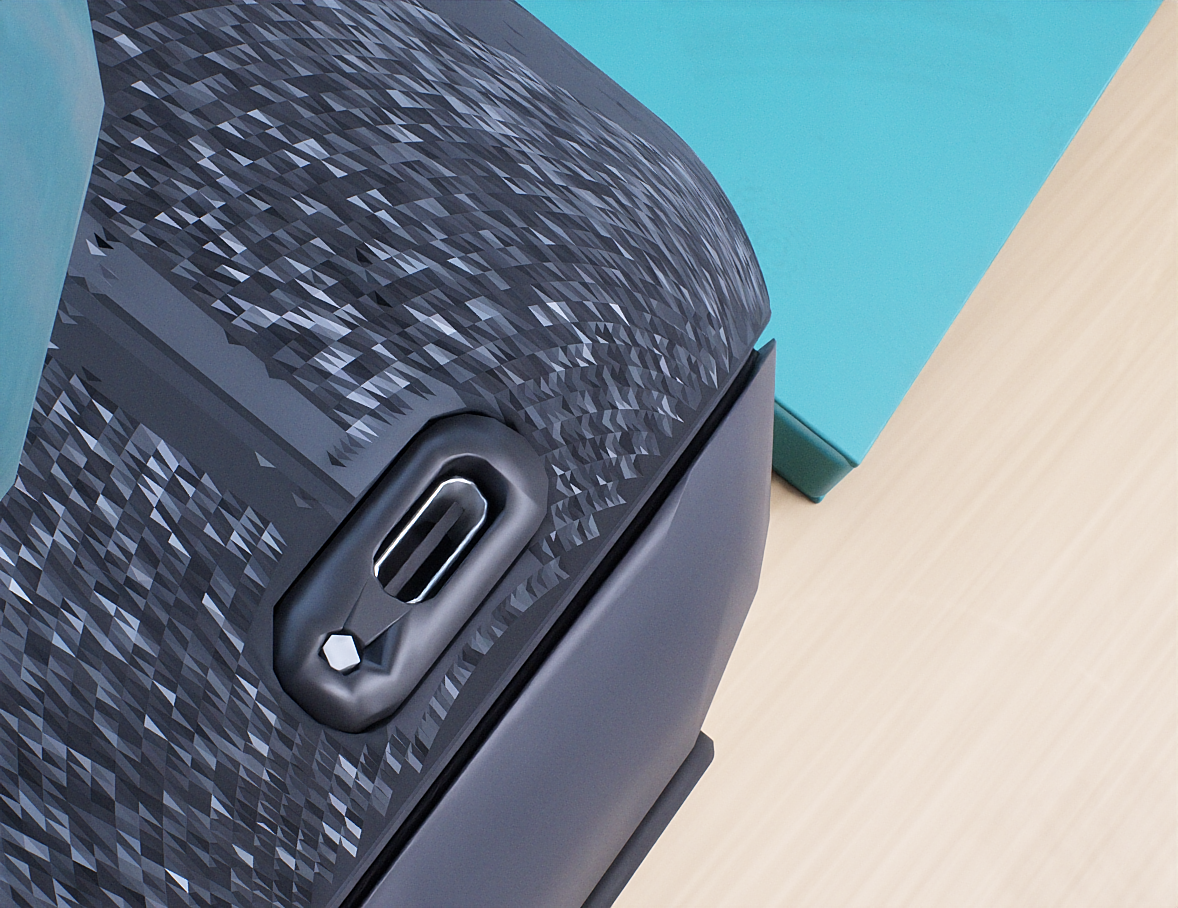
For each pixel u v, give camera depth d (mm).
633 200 172
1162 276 326
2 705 145
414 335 160
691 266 174
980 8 320
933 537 298
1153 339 321
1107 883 288
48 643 146
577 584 165
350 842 152
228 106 161
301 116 163
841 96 306
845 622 289
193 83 161
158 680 148
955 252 303
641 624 170
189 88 161
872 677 288
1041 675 296
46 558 148
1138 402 317
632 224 171
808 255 295
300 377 157
